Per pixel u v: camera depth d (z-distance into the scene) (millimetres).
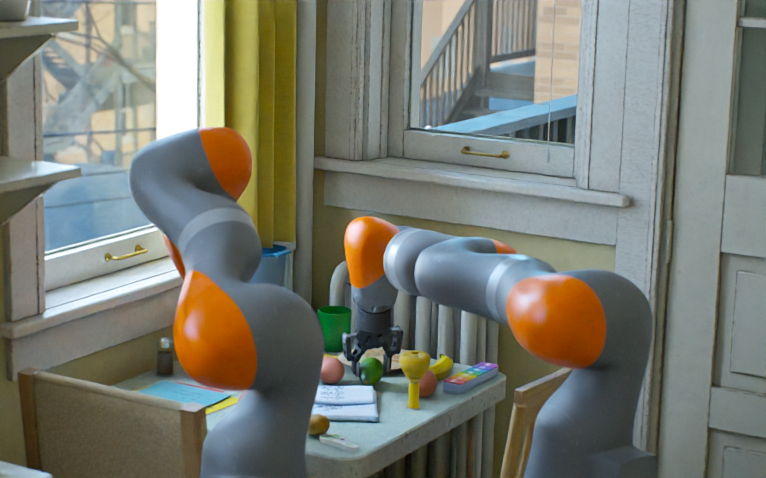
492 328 4023
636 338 2784
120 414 3044
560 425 2806
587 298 2743
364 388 3601
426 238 3316
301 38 4111
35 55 3320
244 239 2751
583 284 2764
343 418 3427
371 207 4206
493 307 2994
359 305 3578
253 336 2581
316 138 4279
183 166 2879
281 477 2647
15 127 3301
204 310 2601
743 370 3793
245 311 2593
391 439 3327
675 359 3868
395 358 3874
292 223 4010
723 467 3860
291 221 4009
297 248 4224
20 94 3301
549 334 2734
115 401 3047
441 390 3657
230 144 2913
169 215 2822
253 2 3767
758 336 3761
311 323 2643
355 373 3659
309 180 4189
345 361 3805
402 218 4185
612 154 3837
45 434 3165
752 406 3790
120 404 3039
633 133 3801
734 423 3819
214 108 3827
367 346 3628
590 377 2841
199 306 2610
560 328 2727
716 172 3740
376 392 3632
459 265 3069
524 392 3244
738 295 3769
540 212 3961
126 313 3692
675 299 3843
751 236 3723
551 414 2830
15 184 3015
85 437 3116
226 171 2903
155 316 3786
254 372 2599
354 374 3659
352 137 4195
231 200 2835
